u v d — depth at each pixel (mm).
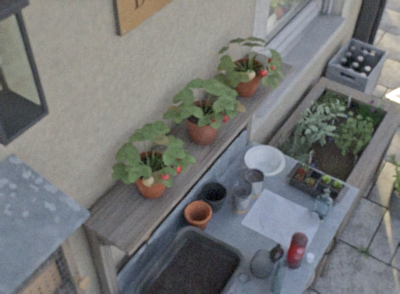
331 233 2018
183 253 1854
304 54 2819
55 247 1008
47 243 1000
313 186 2154
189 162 1415
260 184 2067
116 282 1738
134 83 1413
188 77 1683
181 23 1496
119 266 1845
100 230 1419
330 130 2660
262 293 1830
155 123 1496
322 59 3155
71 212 1051
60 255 1162
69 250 1162
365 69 3199
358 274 2872
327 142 2847
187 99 1533
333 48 3284
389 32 4629
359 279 2850
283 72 1942
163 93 1581
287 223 2047
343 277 2857
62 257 1174
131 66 1365
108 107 1353
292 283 1860
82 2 1098
